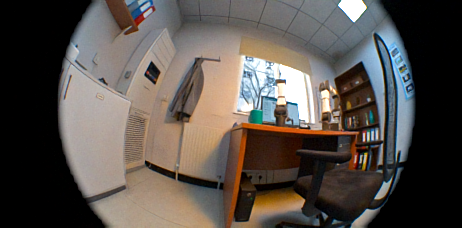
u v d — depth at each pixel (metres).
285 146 1.113
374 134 0.580
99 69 0.318
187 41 1.458
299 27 1.431
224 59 1.422
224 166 1.041
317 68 1.717
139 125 0.862
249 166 1.005
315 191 0.193
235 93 1.295
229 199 0.433
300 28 1.445
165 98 1.122
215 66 1.370
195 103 1.129
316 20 1.107
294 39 1.765
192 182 0.919
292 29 1.538
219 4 1.263
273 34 1.791
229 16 1.526
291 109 1.105
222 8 1.352
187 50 1.401
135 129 0.789
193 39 1.483
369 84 0.834
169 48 1.121
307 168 0.895
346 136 0.644
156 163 0.914
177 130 1.079
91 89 0.146
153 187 0.557
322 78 1.659
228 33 1.611
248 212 0.456
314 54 1.862
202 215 0.442
